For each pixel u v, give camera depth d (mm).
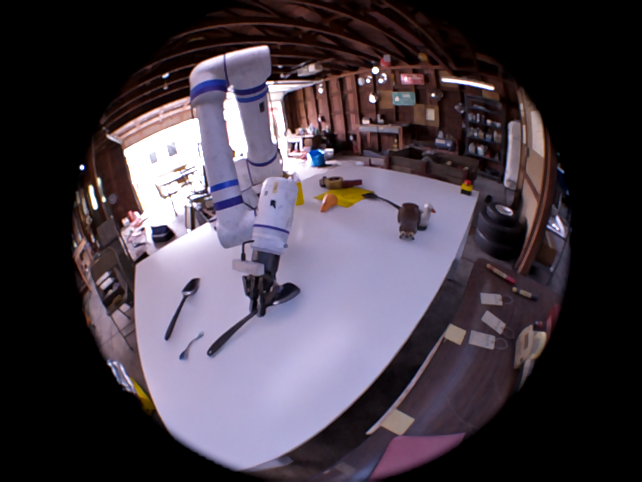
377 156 5077
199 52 2873
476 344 358
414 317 451
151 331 454
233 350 426
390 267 616
